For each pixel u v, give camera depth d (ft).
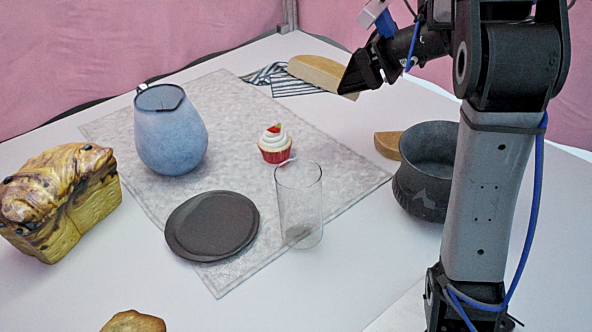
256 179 2.828
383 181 2.748
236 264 2.339
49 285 2.324
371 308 2.117
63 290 2.295
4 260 2.468
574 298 2.095
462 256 1.534
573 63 2.619
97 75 3.586
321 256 2.363
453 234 1.526
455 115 3.247
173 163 2.696
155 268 2.367
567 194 2.596
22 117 3.338
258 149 3.058
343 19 4.015
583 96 2.684
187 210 2.615
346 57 4.009
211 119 3.366
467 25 1.240
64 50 3.373
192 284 2.277
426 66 3.554
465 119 1.364
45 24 3.208
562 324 2.002
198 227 2.516
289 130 3.203
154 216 2.636
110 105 3.626
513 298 2.113
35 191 2.218
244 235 2.452
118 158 3.073
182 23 3.871
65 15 3.238
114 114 3.496
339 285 2.222
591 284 2.145
